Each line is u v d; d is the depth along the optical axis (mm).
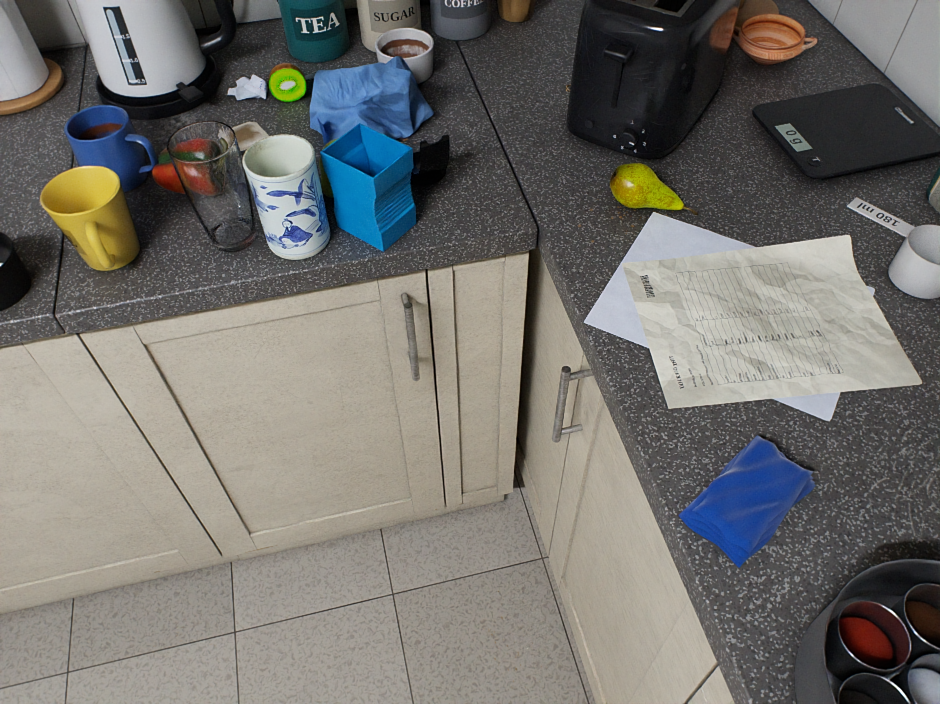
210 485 1300
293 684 1506
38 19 1220
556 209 1000
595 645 1274
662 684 933
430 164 984
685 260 936
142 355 1020
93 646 1557
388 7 1173
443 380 1227
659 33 923
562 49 1238
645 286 911
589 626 1290
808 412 798
